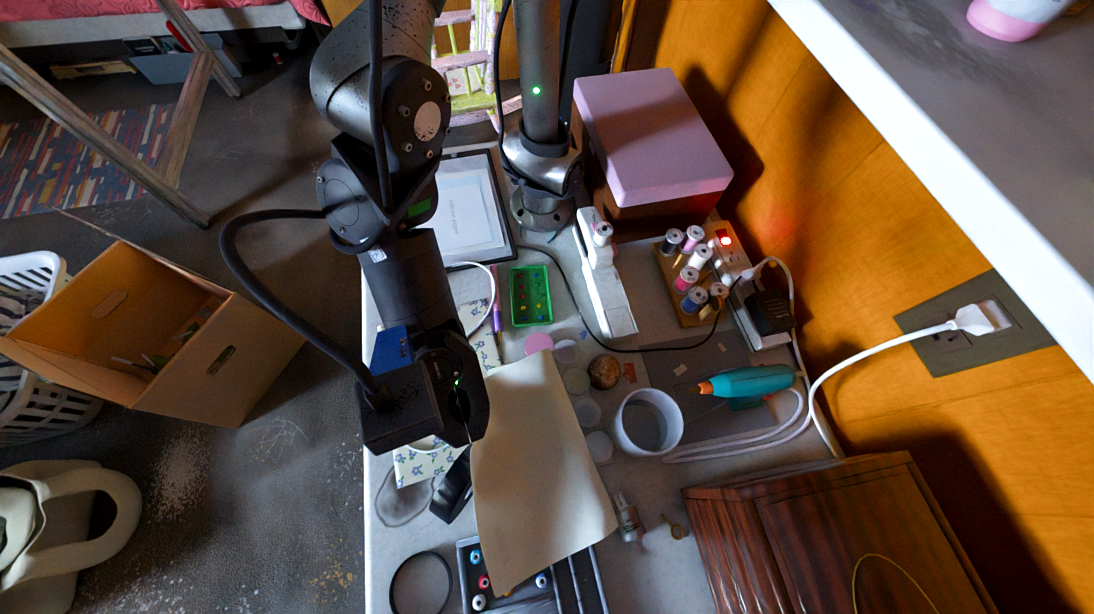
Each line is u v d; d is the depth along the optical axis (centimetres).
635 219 57.3
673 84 61.8
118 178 157.1
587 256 57.2
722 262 58.2
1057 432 30.5
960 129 16.3
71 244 143.0
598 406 50.9
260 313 108.5
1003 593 36.2
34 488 94.5
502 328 54.4
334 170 26.9
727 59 59.5
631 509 43.2
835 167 45.0
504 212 64.0
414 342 32.9
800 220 51.4
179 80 178.4
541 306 56.6
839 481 33.5
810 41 21.3
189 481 110.0
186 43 166.3
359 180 26.3
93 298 104.2
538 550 40.6
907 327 39.8
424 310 31.9
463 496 39.9
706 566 41.8
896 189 38.9
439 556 42.2
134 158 120.3
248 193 156.8
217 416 108.3
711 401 51.6
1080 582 30.7
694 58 67.7
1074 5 20.3
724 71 60.7
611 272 55.4
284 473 111.8
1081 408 28.9
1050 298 13.9
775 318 51.0
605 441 47.4
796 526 31.5
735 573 35.6
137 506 105.7
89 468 99.0
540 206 60.1
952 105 17.0
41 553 86.4
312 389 122.8
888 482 33.3
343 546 104.5
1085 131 16.6
